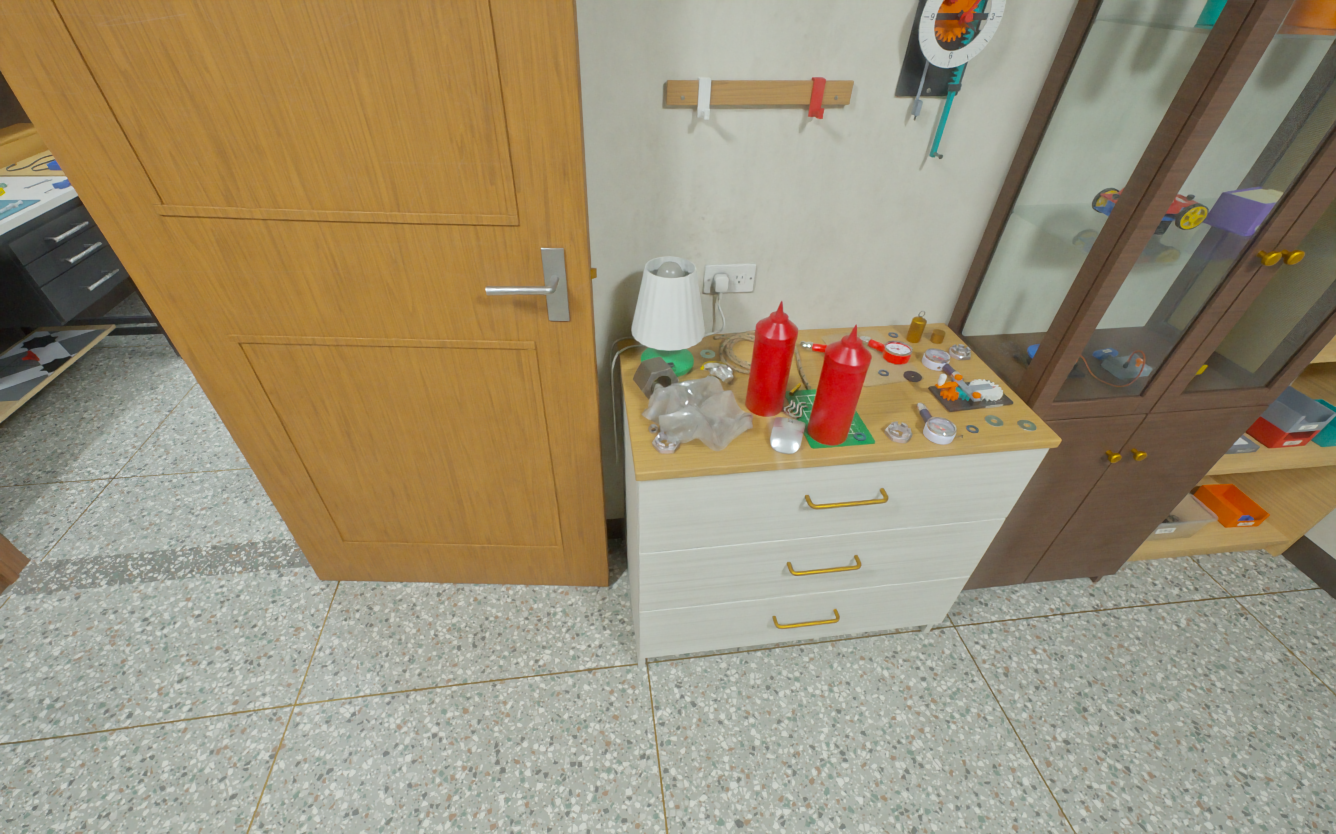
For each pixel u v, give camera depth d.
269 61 0.855
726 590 1.312
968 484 1.184
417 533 1.556
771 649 1.577
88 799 1.275
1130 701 1.496
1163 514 1.541
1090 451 1.328
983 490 1.204
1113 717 1.463
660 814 1.270
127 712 1.415
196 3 0.813
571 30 0.827
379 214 0.995
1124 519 1.532
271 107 0.894
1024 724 1.442
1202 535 1.830
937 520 1.250
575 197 0.979
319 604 1.648
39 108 0.900
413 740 1.374
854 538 1.251
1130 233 0.973
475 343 1.163
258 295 1.100
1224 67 0.827
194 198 0.984
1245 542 1.813
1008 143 1.206
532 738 1.384
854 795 1.309
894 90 1.109
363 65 0.857
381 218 0.999
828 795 1.308
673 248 1.254
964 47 1.037
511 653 1.549
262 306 1.116
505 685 1.482
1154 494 1.475
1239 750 1.416
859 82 1.091
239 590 1.677
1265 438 1.612
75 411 2.281
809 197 1.222
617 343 1.366
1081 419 1.254
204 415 2.281
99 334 2.402
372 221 1.003
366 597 1.669
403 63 0.854
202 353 1.186
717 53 1.029
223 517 1.885
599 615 1.645
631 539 1.425
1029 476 1.195
